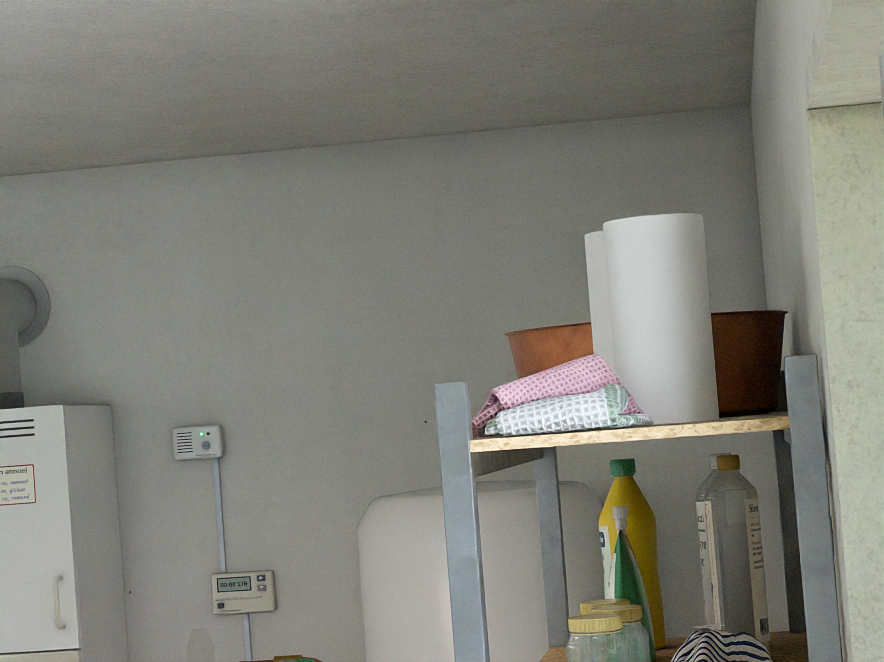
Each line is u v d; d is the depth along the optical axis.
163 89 3.694
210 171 4.610
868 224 1.854
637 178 4.474
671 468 4.442
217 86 3.704
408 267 4.539
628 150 4.479
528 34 3.429
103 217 4.641
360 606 4.526
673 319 2.235
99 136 4.189
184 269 4.611
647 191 4.470
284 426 4.566
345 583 4.534
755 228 4.434
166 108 3.904
